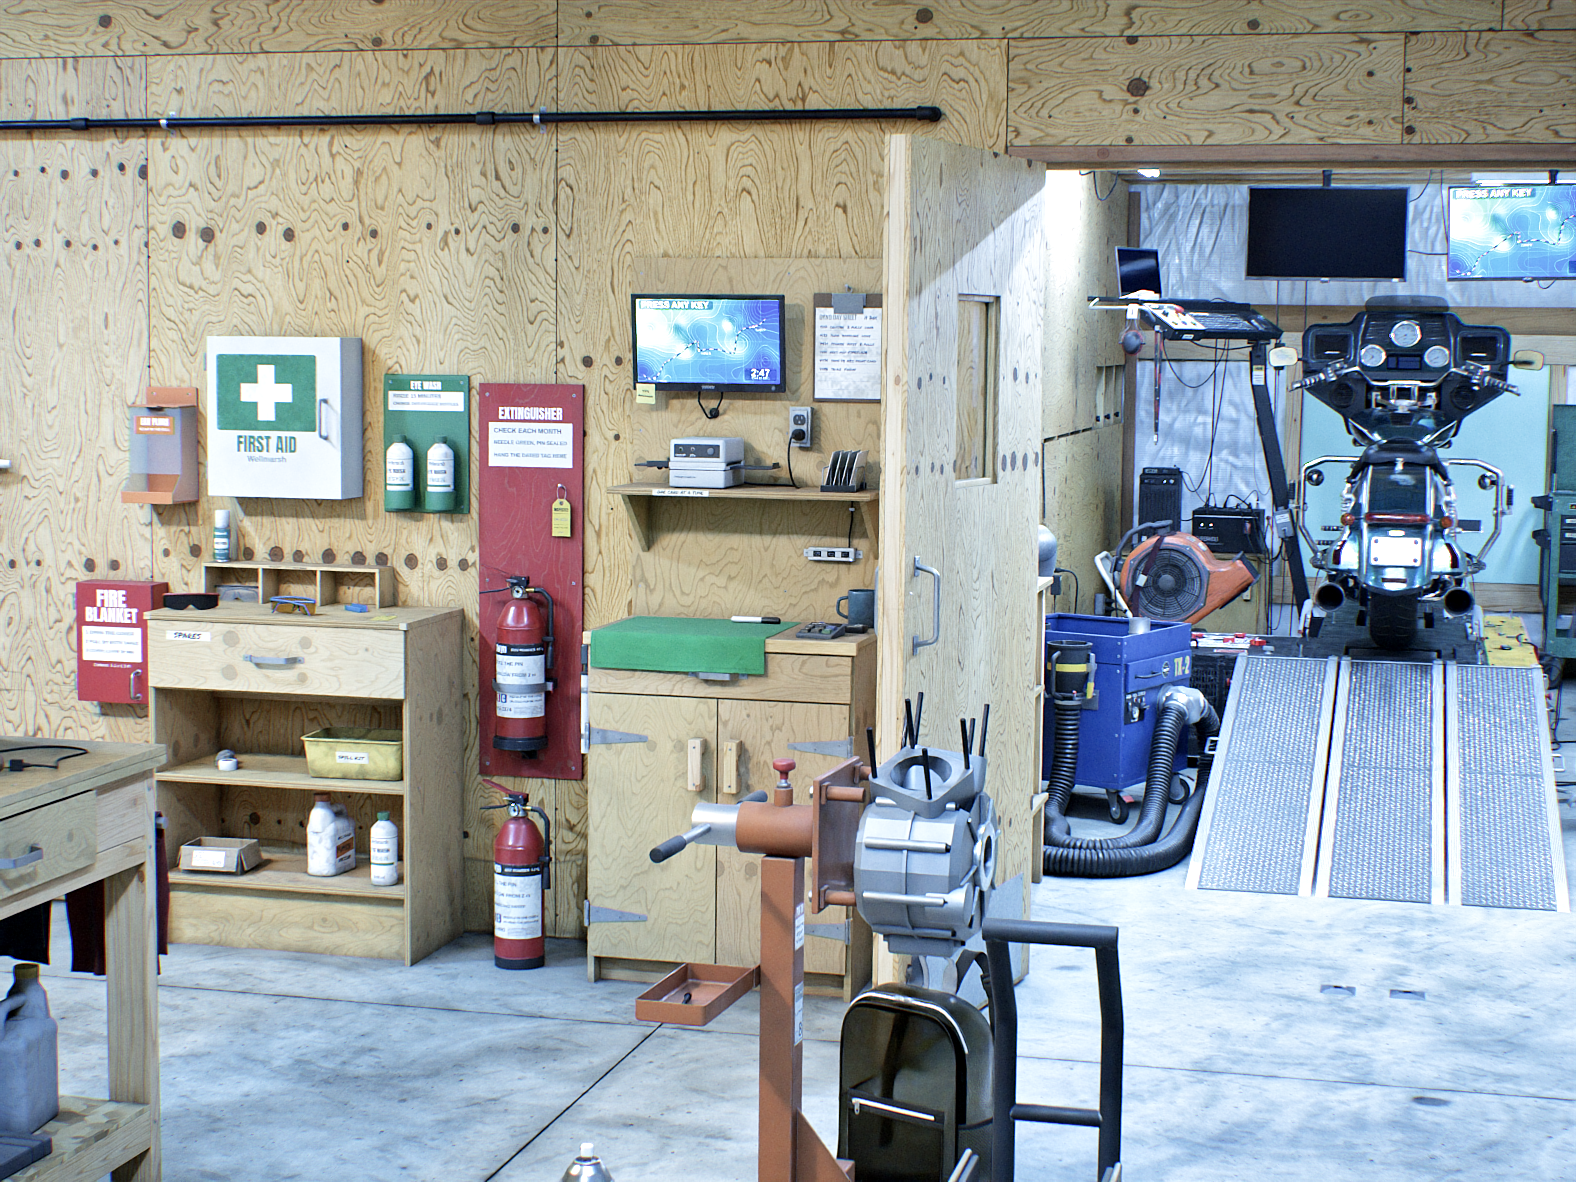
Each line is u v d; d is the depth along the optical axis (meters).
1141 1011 6.205
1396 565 9.275
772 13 6.470
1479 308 12.519
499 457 6.757
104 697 7.027
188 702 6.860
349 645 6.501
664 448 6.640
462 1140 5.149
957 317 5.768
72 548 7.117
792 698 6.198
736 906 6.284
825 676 6.172
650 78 6.566
